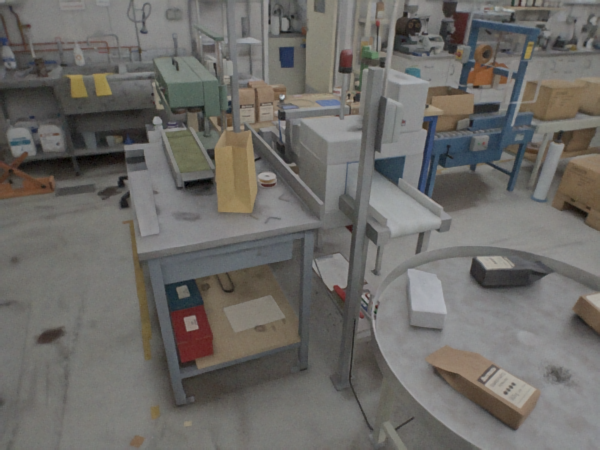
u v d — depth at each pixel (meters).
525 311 1.391
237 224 1.606
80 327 2.306
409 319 1.346
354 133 1.740
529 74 5.462
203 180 1.881
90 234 3.116
